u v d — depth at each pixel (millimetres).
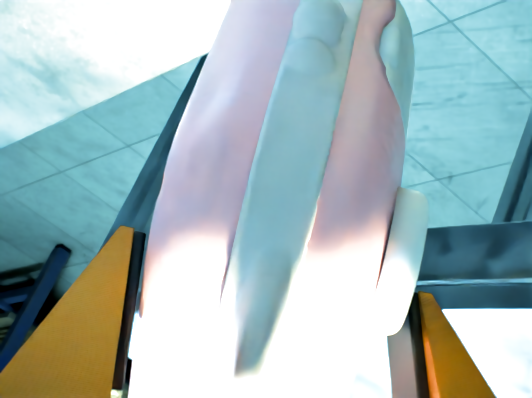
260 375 154
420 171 2111
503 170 2000
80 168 2698
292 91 170
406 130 193
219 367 166
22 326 3072
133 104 2323
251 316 155
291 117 165
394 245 169
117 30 437
